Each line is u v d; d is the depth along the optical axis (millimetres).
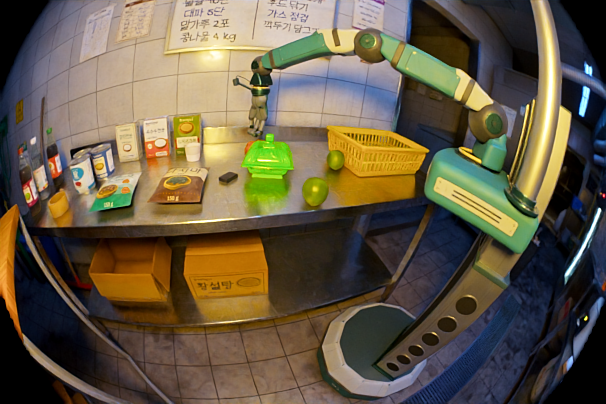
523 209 199
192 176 582
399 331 813
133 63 643
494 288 303
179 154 807
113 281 636
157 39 637
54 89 405
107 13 390
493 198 253
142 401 389
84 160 445
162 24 604
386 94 1195
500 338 788
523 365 441
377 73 1105
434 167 338
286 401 650
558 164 167
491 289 309
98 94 618
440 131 2253
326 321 1113
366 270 1209
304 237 1423
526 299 1020
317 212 590
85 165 454
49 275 250
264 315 888
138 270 915
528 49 1010
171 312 777
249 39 806
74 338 429
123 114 744
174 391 542
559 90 99
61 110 505
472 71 1395
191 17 642
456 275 514
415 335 494
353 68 1050
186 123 757
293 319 1107
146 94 756
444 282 1387
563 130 139
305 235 1441
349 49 443
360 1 831
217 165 766
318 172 806
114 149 770
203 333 914
